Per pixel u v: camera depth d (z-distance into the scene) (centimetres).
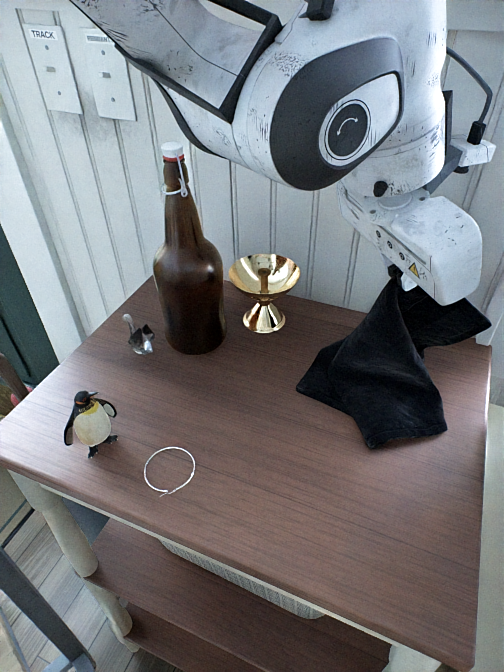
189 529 49.0
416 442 56.5
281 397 62.3
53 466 55.0
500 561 58.6
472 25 48.0
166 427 58.9
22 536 137.2
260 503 51.0
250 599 79.8
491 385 75.5
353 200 51.3
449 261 39.8
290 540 47.9
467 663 40.1
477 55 49.8
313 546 47.4
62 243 96.2
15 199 90.9
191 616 78.0
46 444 57.4
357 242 69.1
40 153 82.9
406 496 51.3
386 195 40.5
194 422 59.4
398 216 42.7
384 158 37.8
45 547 134.6
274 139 30.3
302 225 70.8
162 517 50.0
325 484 52.5
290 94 28.9
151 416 60.3
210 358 68.1
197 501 51.3
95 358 68.6
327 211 67.7
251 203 72.0
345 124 30.4
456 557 46.4
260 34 33.4
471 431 57.6
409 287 52.2
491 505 64.1
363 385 61.4
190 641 103.3
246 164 35.7
